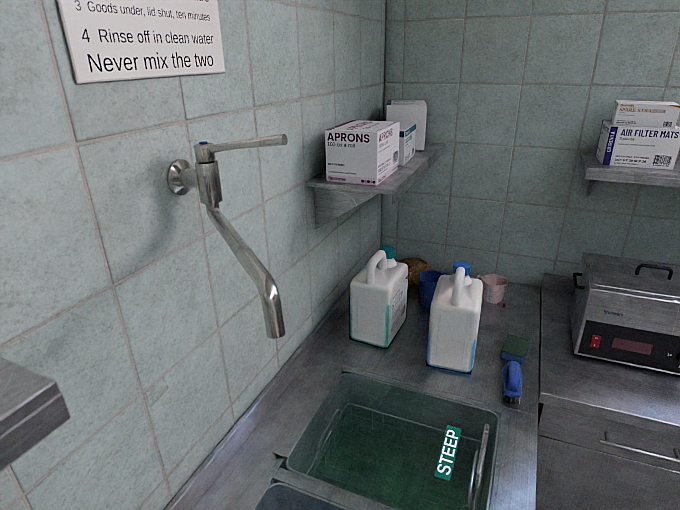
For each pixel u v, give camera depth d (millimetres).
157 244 690
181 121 700
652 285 1158
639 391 1122
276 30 904
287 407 1105
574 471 1225
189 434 837
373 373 1219
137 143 625
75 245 558
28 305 512
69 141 530
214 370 883
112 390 648
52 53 495
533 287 1641
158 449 763
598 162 1262
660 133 1150
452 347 1181
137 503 731
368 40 1384
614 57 1283
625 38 1254
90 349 602
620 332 1171
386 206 1777
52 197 520
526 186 1529
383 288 1235
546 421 1198
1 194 467
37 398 280
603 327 1184
